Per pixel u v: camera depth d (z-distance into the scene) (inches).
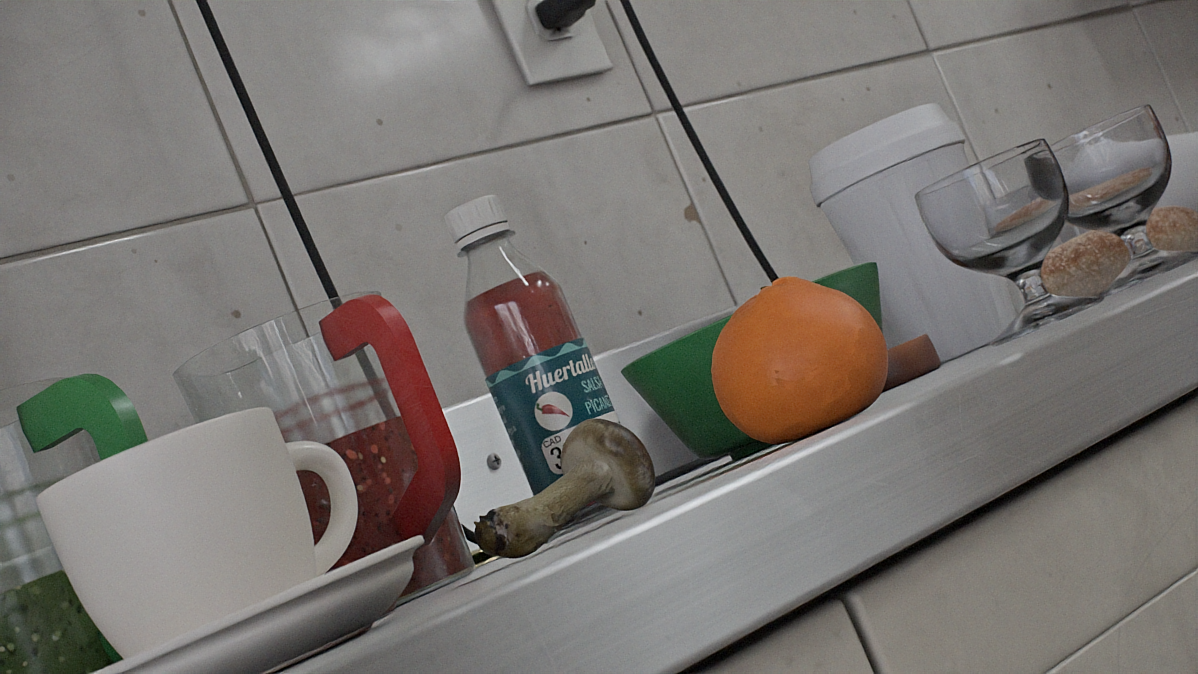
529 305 33.18
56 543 19.66
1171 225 40.98
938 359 36.70
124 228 35.29
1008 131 55.53
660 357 29.02
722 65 48.08
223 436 19.43
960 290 40.98
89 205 34.96
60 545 19.57
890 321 42.15
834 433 20.87
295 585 19.73
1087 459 24.39
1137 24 62.65
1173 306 26.13
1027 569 22.74
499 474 38.20
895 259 41.21
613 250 43.36
